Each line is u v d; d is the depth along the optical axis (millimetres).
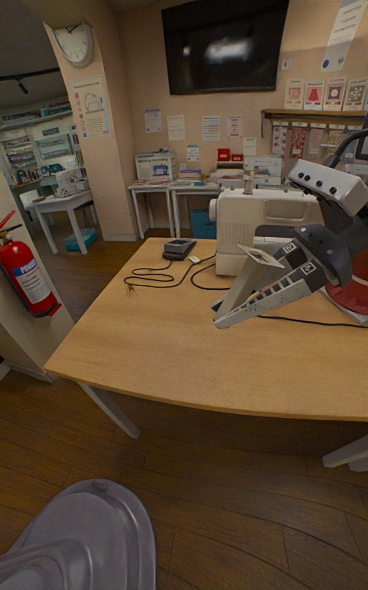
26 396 1086
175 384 435
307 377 424
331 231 210
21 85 2722
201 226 2650
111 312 629
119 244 2776
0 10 1792
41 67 2507
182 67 1831
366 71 1659
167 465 822
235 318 254
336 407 360
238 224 642
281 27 1546
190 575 578
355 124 1883
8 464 809
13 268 778
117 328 575
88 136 2073
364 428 864
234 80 1839
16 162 4719
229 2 1520
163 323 584
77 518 482
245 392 411
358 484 709
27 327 998
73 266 2364
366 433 846
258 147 2282
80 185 2515
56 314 1208
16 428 932
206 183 2254
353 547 611
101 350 513
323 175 164
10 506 712
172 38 1694
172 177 2472
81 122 1983
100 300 678
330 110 1823
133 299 675
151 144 2473
